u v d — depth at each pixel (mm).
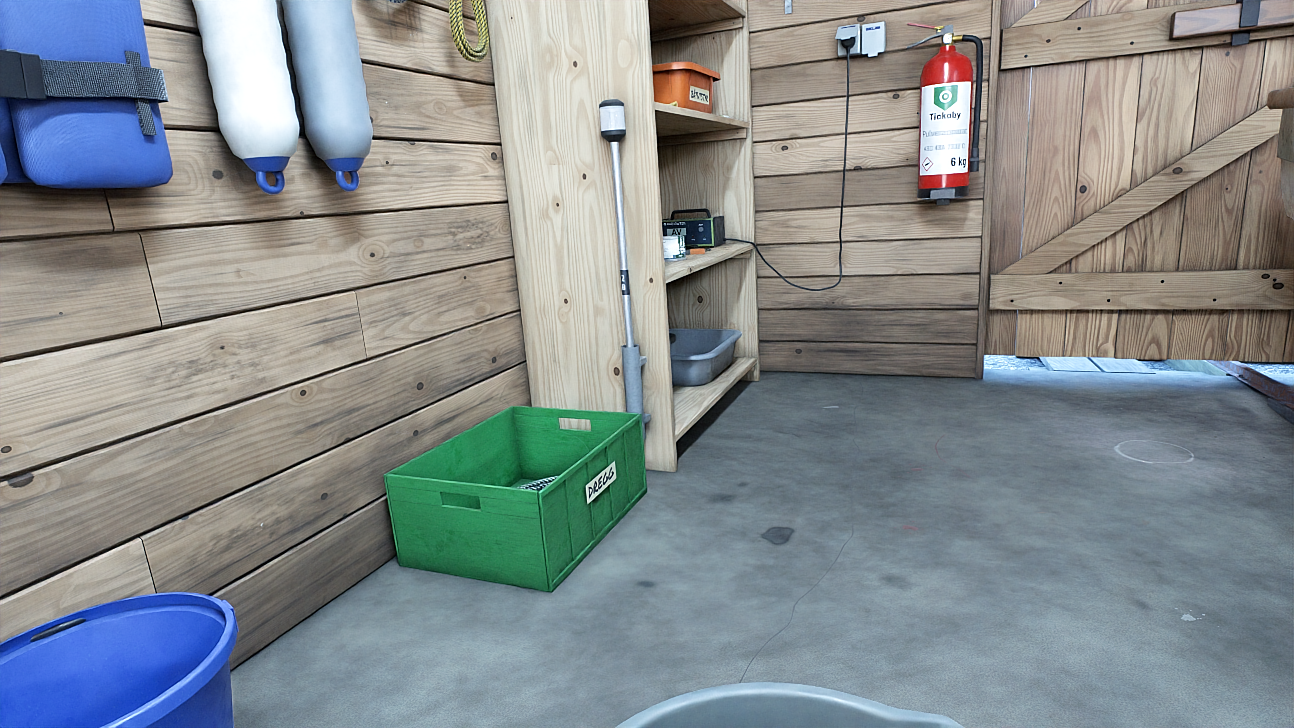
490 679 1091
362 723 1017
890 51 2304
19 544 881
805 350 2651
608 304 1782
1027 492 1581
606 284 1770
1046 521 1448
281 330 1218
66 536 928
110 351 971
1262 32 2028
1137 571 1252
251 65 1039
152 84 920
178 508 1063
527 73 1707
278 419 1217
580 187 1730
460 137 1641
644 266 1718
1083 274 2347
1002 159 2377
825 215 2501
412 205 1501
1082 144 2282
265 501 1200
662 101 2094
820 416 2180
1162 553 1302
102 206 956
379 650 1182
